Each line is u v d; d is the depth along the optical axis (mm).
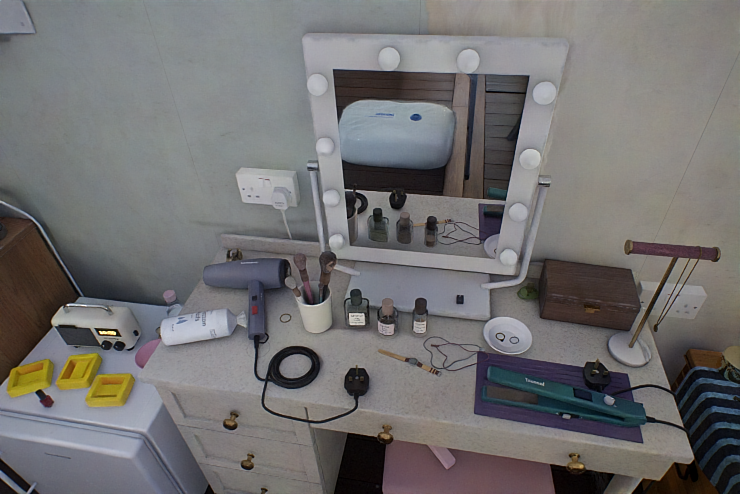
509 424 891
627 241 843
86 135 1202
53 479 1325
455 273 1178
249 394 963
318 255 1269
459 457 1149
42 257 1452
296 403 953
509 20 862
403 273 1184
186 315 1047
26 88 1144
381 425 975
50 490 1394
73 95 1133
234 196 1244
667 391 924
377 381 972
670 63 860
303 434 1061
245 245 1294
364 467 1590
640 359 977
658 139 951
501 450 954
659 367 976
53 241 1493
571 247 1156
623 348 997
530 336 1023
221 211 1285
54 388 1267
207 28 971
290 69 995
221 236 1289
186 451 1366
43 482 1358
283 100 1043
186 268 1462
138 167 1239
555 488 1518
